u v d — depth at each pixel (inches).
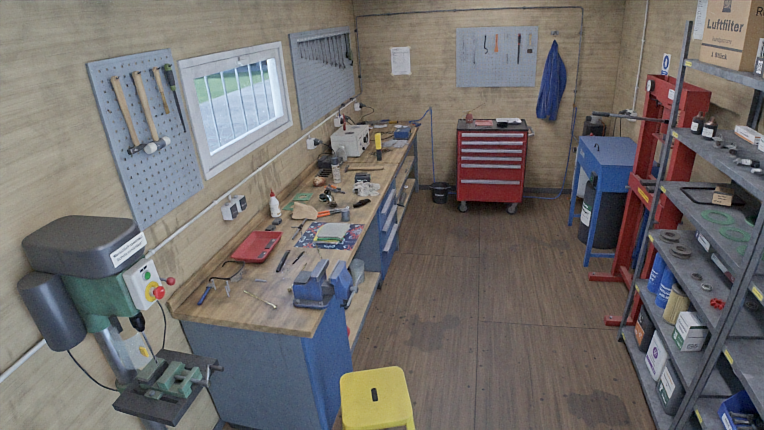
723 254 57.39
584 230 143.23
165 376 50.61
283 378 72.44
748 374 49.71
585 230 142.74
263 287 75.63
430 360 101.54
